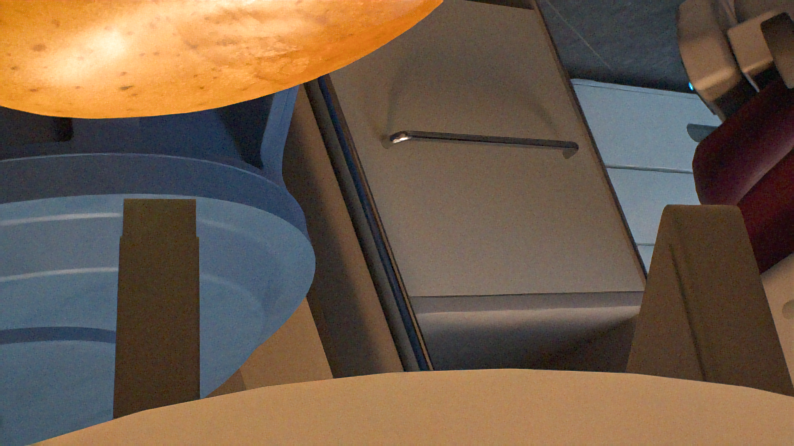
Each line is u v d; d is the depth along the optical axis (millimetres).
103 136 1139
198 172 1179
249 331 1356
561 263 2193
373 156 2048
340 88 2062
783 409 88
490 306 2069
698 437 83
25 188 1091
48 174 1102
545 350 2306
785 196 1807
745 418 86
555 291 2161
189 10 237
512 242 2147
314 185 2055
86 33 239
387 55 2145
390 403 84
